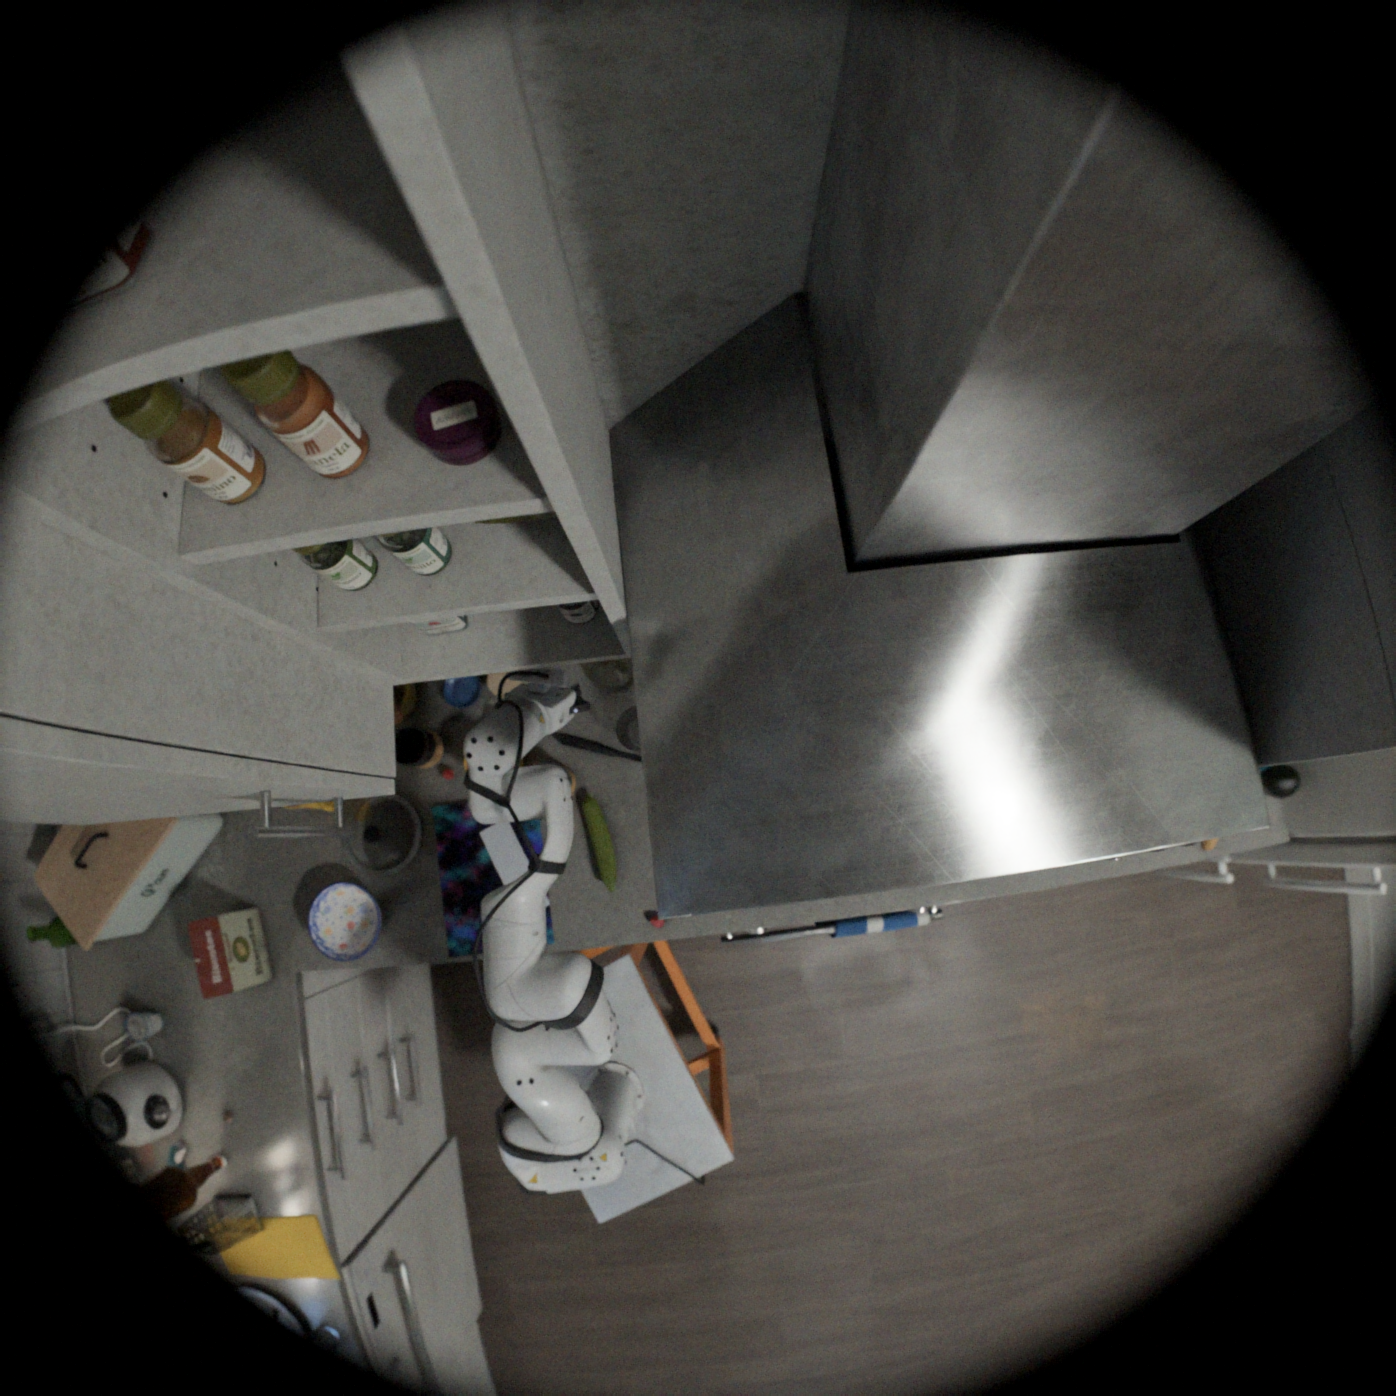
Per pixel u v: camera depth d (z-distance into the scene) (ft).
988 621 1.546
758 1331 6.106
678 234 1.405
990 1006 6.710
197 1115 3.830
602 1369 6.018
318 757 1.921
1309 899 6.842
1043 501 1.236
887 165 0.928
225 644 1.543
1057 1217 6.280
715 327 1.725
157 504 1.257
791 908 4.076
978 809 1.767
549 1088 2.868
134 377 0.786
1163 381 0.853
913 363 0.975
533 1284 6.209
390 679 2.405
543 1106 2.816
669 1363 6.036
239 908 4.083
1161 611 1.562
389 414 1.365
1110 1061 6.579
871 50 0.876
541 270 1.060
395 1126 5.137
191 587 1.389
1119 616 1.561
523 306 0.878
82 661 1.097
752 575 1.673
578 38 0.937
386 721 2.407
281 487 1.337
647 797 1.913
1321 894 6.848
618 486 2.079
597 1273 6.237
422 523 1.355
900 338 1.011
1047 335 0.748
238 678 1.583
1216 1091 6.480
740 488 1.716
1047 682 1.622
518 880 2.744
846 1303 6.155
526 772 2.873
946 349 0.854
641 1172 4.102
